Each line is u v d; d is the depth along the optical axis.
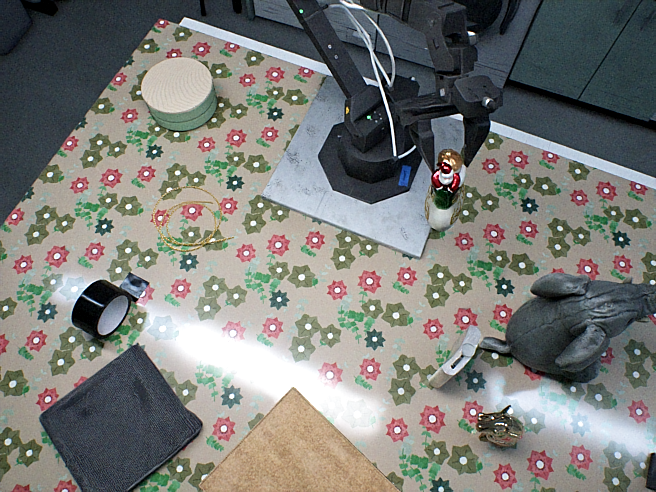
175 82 1.126
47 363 0.949
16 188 2.118
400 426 0.917
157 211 1.080
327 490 0.779
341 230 1.070
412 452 0.900
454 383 0.949
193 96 1.111
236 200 1.094
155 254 1.041
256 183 1.111
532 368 0.963
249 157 1.137
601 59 2.013
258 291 1.014
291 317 0.994
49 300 0.998
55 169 1.116
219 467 0.789
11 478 0.870
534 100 2.350
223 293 1.011
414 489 0.876
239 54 1.255
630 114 2.188
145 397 0.907
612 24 1.872
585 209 1.101
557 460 0.899
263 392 0.937
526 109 2.328
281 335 0.979
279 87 1.216
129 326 0.981
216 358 0.960
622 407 0.937
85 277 1.018
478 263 1.046
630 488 0.882
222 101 1.197
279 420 0.818
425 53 2.334
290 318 0.993
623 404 0.939
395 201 1.083
